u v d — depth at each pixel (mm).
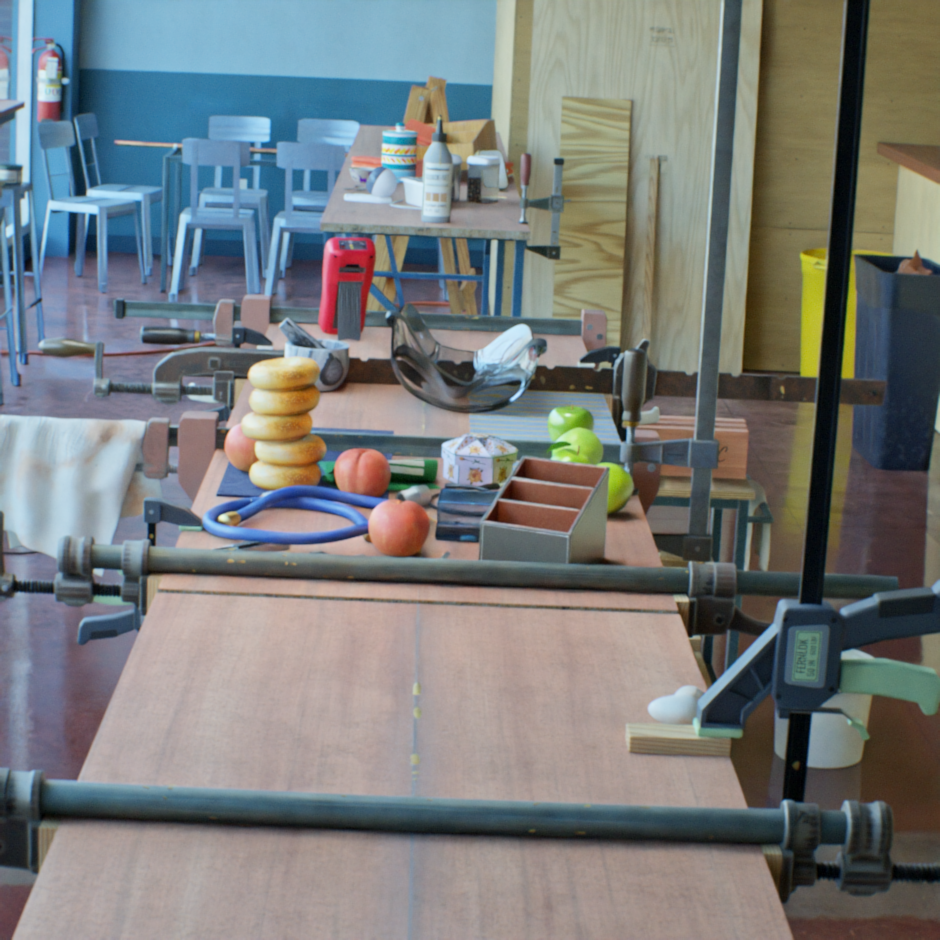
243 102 13660
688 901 2134
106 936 1996
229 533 3284
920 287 8784
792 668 2508
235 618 2942
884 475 8887
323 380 4371
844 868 2275
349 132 13358
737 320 10731
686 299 10712
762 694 2519
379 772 2429
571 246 10593
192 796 2253
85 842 2200
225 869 2156
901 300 8795
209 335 5137
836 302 2441
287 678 2718
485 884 2152
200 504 3507
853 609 2508
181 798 2252
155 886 2108
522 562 3140
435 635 2913
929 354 8864
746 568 5651
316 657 2802
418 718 2602
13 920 4565
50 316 11517
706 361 3661
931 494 8610
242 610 2978
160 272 13113
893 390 8891
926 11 10597
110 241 13820
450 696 2683
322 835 2251
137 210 13787
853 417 9342
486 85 13662
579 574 3130
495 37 13571
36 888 2087
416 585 3131
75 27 13362
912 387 8893
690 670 2820
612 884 2166
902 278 8766
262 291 12595
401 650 2846
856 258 9198
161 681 2683
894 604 2499
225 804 2252
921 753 5795
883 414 8919
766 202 10779
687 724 2592
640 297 10707
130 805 2249
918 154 10166
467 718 2610
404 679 2736
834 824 2267
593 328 5123
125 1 13520
